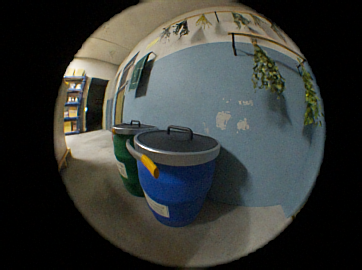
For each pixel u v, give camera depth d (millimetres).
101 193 208
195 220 272
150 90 627
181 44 446
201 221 264
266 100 264
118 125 395
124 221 135
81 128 944
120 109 1119
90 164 368
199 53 394
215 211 333
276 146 250
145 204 327
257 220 149
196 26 344
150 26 554
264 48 167
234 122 360
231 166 377
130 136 322
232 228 172
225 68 341
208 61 378
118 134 301
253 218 182
